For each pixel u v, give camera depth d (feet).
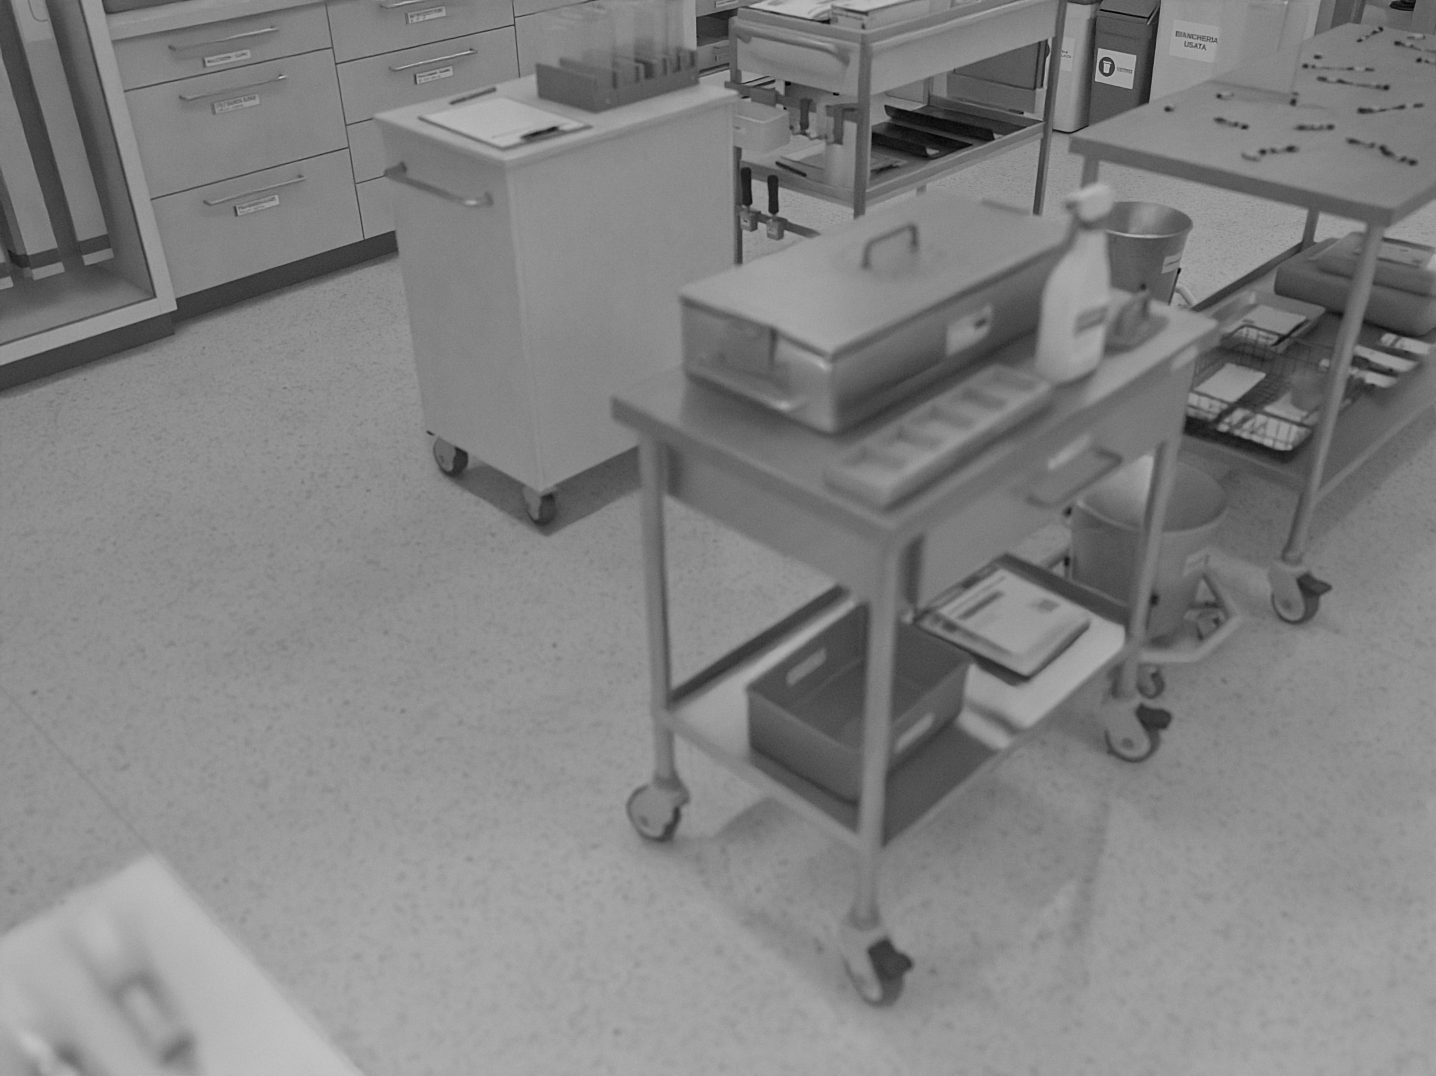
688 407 6.168
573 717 8.720
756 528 6.252
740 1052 6.623
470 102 9.926
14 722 8.755
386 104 14.515
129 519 10.799
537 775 8.275
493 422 10.258
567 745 8.498
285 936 7.261
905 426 5.829
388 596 9.868
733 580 9.978
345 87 14.103
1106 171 17.574
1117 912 7.320
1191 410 9.756
